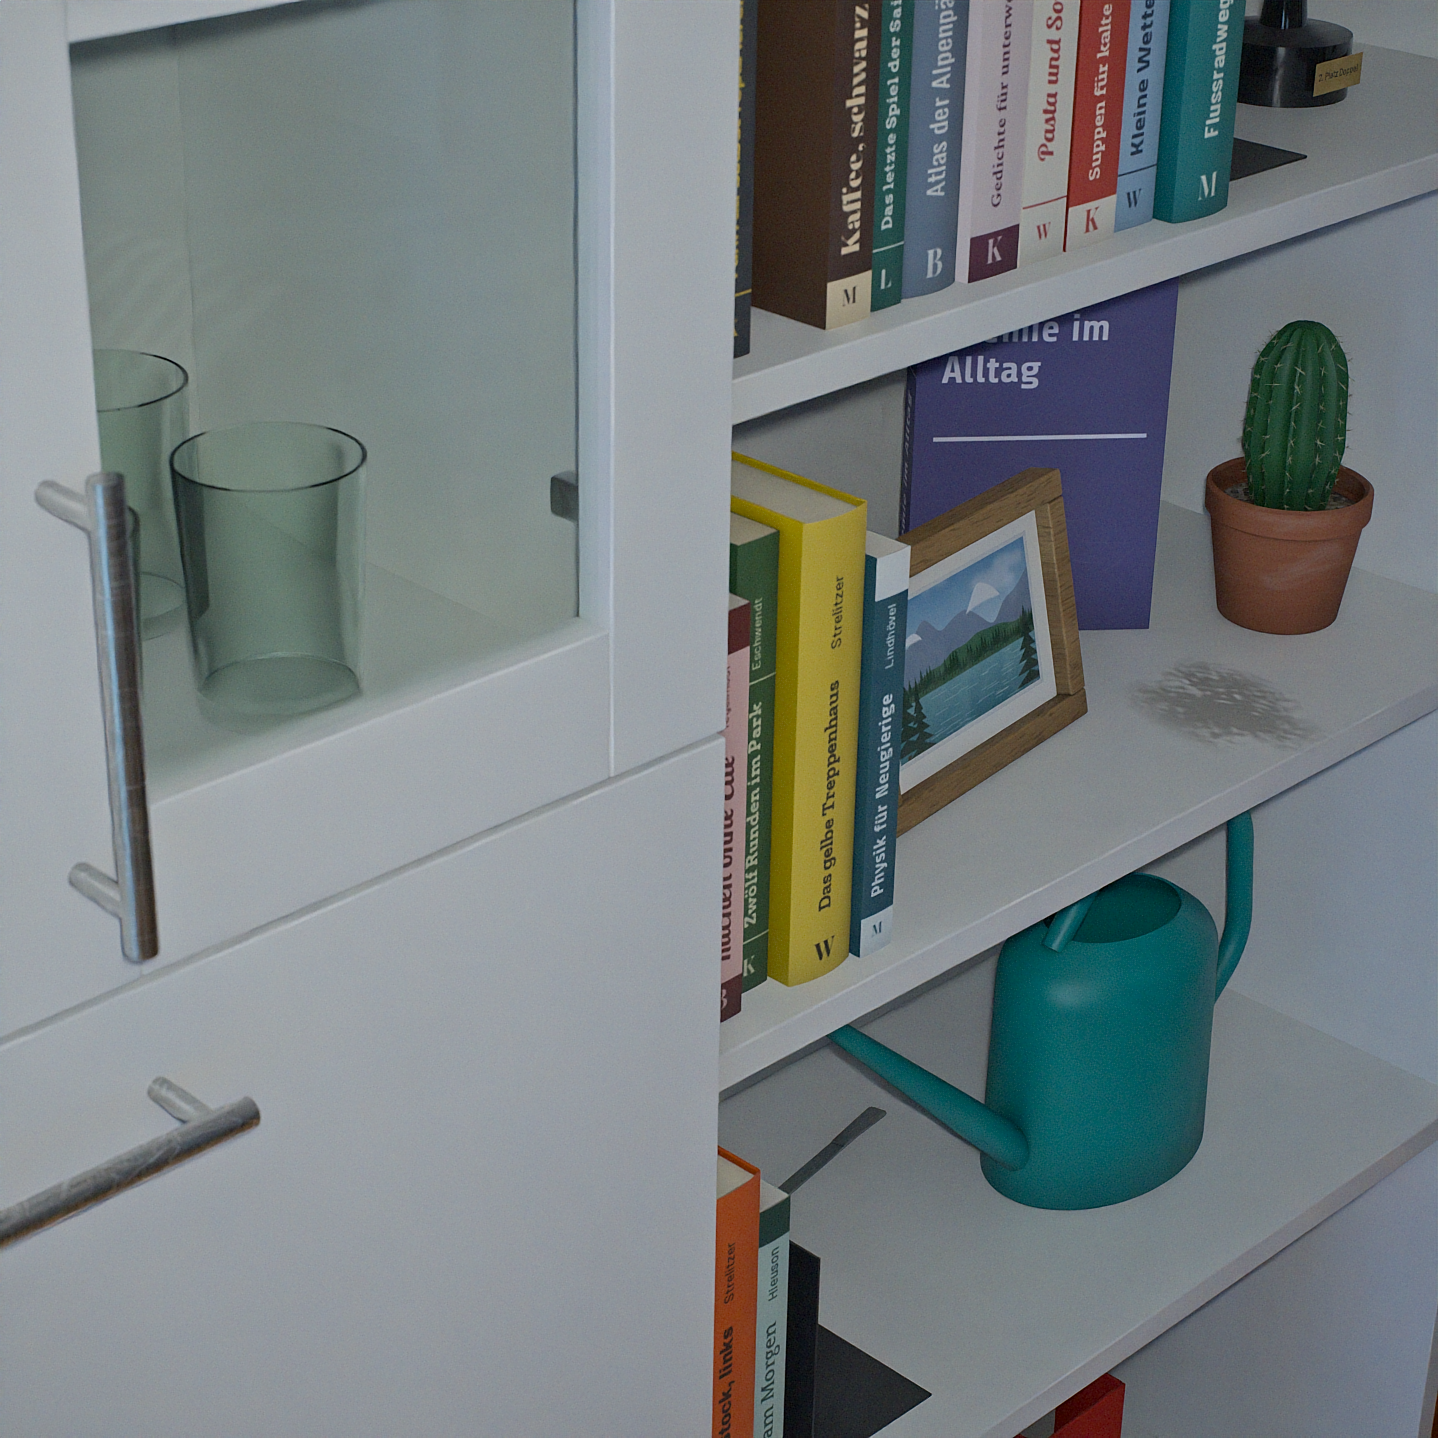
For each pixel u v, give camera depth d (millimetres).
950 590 1440
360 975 1043
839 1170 1702
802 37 1128
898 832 1407
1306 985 1844
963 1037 1832
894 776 1290
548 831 1089
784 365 1131
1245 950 1871
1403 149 1419
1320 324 1589
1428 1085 1792
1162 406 1581
